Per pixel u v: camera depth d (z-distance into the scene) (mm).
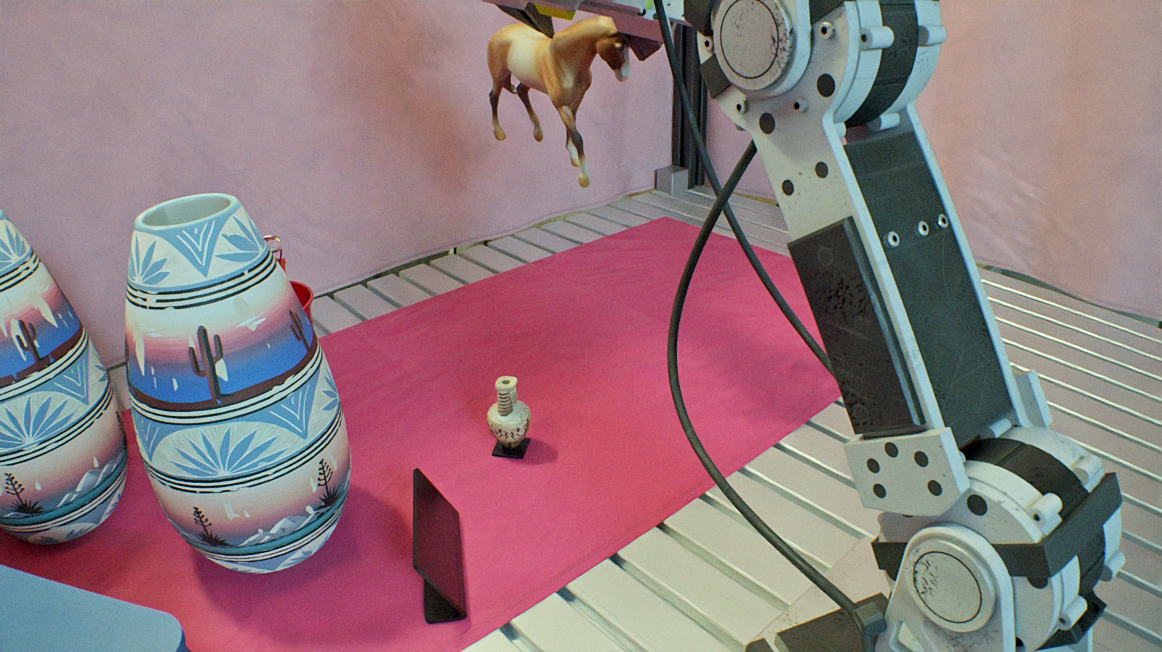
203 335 418
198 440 432
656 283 925
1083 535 251
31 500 483
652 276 944
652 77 1182
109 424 535
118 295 767
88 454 511
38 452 476
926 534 280
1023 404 302
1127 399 657
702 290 904
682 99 506
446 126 979
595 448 634
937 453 267
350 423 677
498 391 602
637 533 541
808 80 279
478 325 841
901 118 310
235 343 428
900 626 310
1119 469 566
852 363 294
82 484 509
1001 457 279
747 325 821
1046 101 828
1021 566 250
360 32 855
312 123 848
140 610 331
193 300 414
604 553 524
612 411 683
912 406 275
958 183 943
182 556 522
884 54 270
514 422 606
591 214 1171
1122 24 717
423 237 1017
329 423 492
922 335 282
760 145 311
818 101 278
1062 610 246
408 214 989
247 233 440
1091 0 738
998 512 256
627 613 476
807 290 305
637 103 1186
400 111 929
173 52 724
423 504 506
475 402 703
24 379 462
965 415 284
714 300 878
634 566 515
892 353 276
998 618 258
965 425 283
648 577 506
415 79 927
